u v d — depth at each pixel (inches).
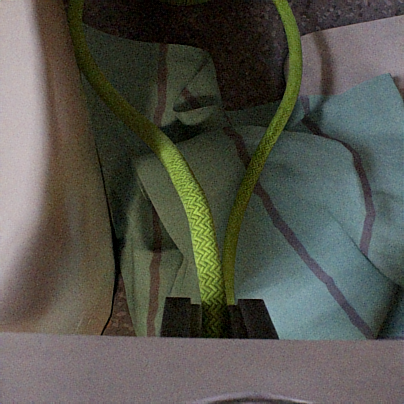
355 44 13.50
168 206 11.03
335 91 13.28
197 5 13.78
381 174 11.42
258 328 5.03
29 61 5.49
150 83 12.49
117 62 12.35
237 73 13.60
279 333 12.17
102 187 8.45
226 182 11.09
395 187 11.39
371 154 11.69
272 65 13.71
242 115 13.29
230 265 11.47
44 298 5.77
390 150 11.94
